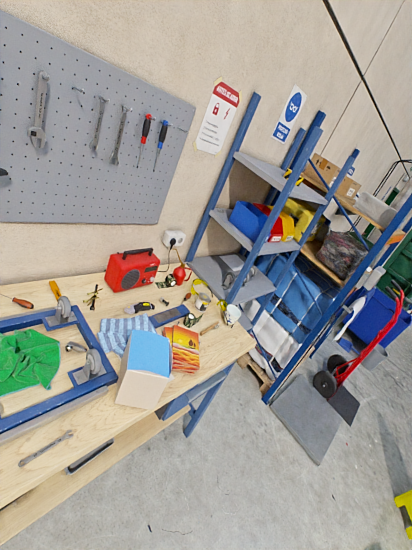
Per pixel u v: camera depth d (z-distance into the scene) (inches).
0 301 41.61
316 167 85.46
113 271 52.60
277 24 52.63
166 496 65.40
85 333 42.82
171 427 78.59
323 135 90.74
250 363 106.56
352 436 109.55
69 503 56.66
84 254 52.48
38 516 46.74
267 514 72.74
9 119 32.90
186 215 66.42
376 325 160.09
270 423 95.75
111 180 46.75
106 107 39.58
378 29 77.39
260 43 52.46
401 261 185.02
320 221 94.87
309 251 91.30
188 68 45.46
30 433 31.15
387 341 157.44
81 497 58.23
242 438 86.35
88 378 37.25
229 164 63.72
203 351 53.40
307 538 72.78
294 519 74.95
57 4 30.55
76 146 39.82
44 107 34.57
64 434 32.58
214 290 70.46
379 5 71.28
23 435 30.72
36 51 31.08
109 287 54.70
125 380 35.93
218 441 81.93
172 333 50.64
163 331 50.62
